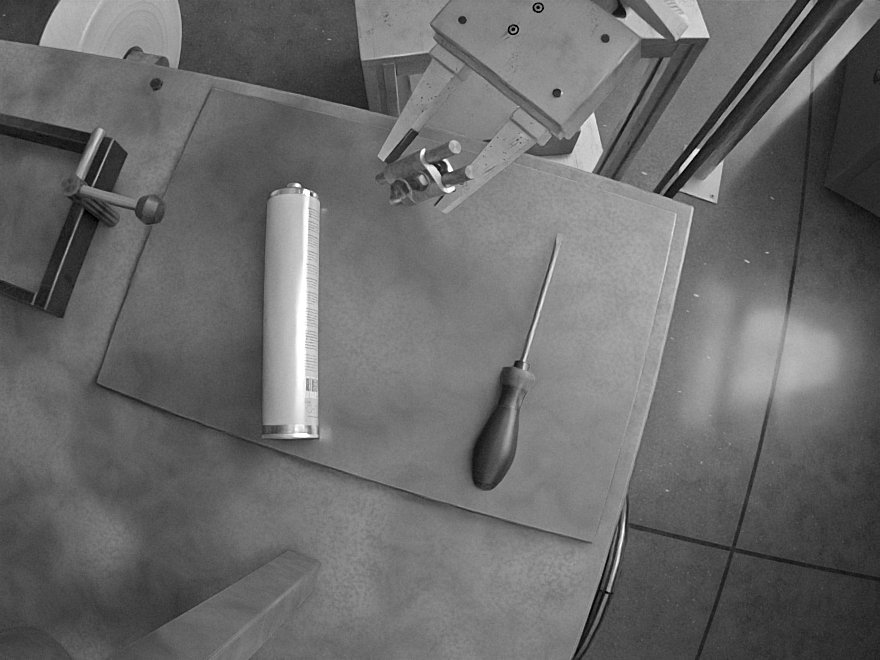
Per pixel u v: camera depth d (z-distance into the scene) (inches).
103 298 25.89
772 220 59.52
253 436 24.40
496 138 19.47
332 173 26.32
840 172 56.97
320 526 24.24
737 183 60.20
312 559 23.73
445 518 24.30
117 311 25.78
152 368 24.88
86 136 25.59
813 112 61.84
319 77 62.23
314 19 63.56
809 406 56.16
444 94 20.17
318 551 24.06
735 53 63.02
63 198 26.74
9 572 23.68
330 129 26.69
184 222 25.98
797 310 57.86
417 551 24.07
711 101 61.86
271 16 63.70
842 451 55.32
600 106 61.61
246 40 63.17
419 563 23.98
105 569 23.82
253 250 25.74
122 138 27.24
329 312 25.27
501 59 18.60
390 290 25.42
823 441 55.53
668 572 53.57
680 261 26.12
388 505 24.40
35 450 24.69
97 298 25.89
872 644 51.57
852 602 52.51
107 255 26.23
